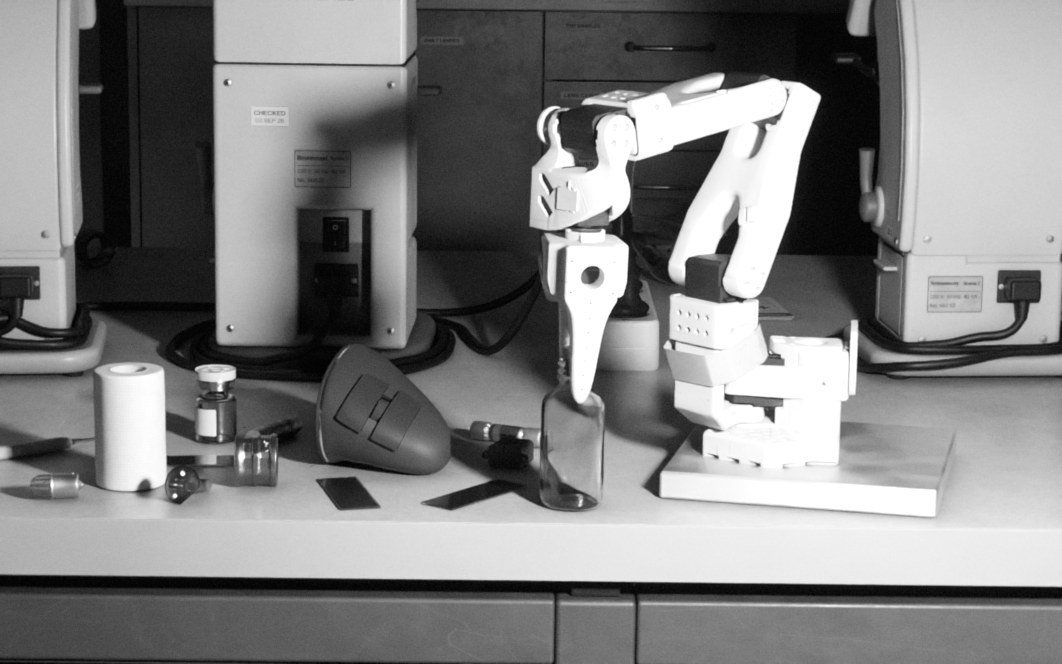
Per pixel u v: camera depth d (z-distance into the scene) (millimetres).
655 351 1955
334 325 1950
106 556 1520
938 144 1904
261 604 1530
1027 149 1909
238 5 1884
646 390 1887
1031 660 1536
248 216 1914
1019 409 1838
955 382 1928
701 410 1599
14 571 1522
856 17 2051
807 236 5583
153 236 4998
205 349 1965
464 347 2039
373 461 1622
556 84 4938
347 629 1533
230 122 1901
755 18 4912
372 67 1890
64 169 1879
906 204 1911
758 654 1536
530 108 4947
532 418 1792
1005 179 1912
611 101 1513
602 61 4929
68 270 1938
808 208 5571
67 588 1541
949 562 1520
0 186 1879
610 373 1946
